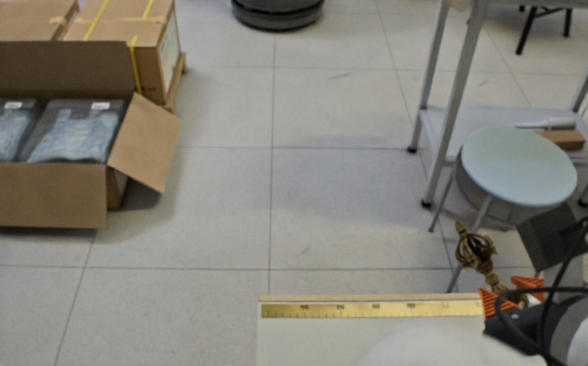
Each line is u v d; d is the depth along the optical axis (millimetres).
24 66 1953
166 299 1603
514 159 1445
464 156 1451
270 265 1712
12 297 1580
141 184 1963
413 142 2104
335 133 2218
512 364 155
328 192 1963
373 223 1858
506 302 487
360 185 1995
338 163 2082
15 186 1717
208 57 2629
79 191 1724
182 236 1788
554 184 1377
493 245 529
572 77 2620
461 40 2846
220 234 1800
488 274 533
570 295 411
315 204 1917
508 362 156
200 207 1888
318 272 1697
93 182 1722
